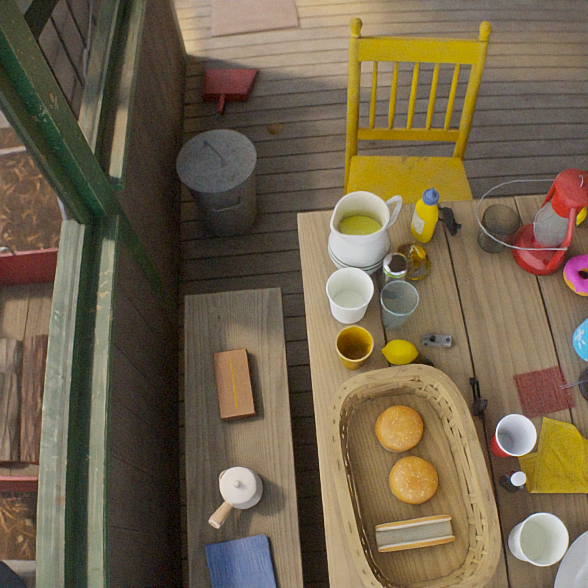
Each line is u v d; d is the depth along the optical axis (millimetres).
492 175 2318
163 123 2090
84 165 1238
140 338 1588
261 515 1385
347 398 1152
